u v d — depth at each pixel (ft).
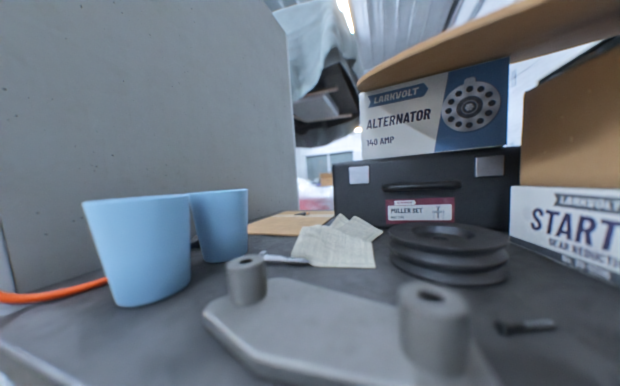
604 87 0.616
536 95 0.835
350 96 8.394
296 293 0.564
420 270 0.689
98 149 1.009
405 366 0.328
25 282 0.796
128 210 0.576
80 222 0.943
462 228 0.818
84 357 0.445
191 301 0.639
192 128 1.508
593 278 0.620
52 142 0.870
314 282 0.708
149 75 1.240
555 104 0.761
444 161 1.178
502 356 0.382
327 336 0.402
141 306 0.630
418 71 0.955
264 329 0.432
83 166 0.957
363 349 0.366
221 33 1.808
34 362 0.443
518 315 0.485
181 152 1.421
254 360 0.368
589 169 0.664
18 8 0.798
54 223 0.869
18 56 0.795
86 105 0.973
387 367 0.328
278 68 2.784
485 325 0.461
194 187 1.510
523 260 0.771
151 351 0.449
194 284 0.752
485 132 1.095
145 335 0.501
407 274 0.719
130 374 0.396
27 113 0.811
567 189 0.695
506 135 1.060
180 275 0.704
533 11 0.465
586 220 0.641
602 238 0.601
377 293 0.616
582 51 3.528
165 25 1.340
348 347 0.372
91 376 0.397
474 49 0.729
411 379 0.306
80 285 0.743
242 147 2.033
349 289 0.649
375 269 0.777
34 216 0.820
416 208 1.251
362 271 0.768
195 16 1.559
